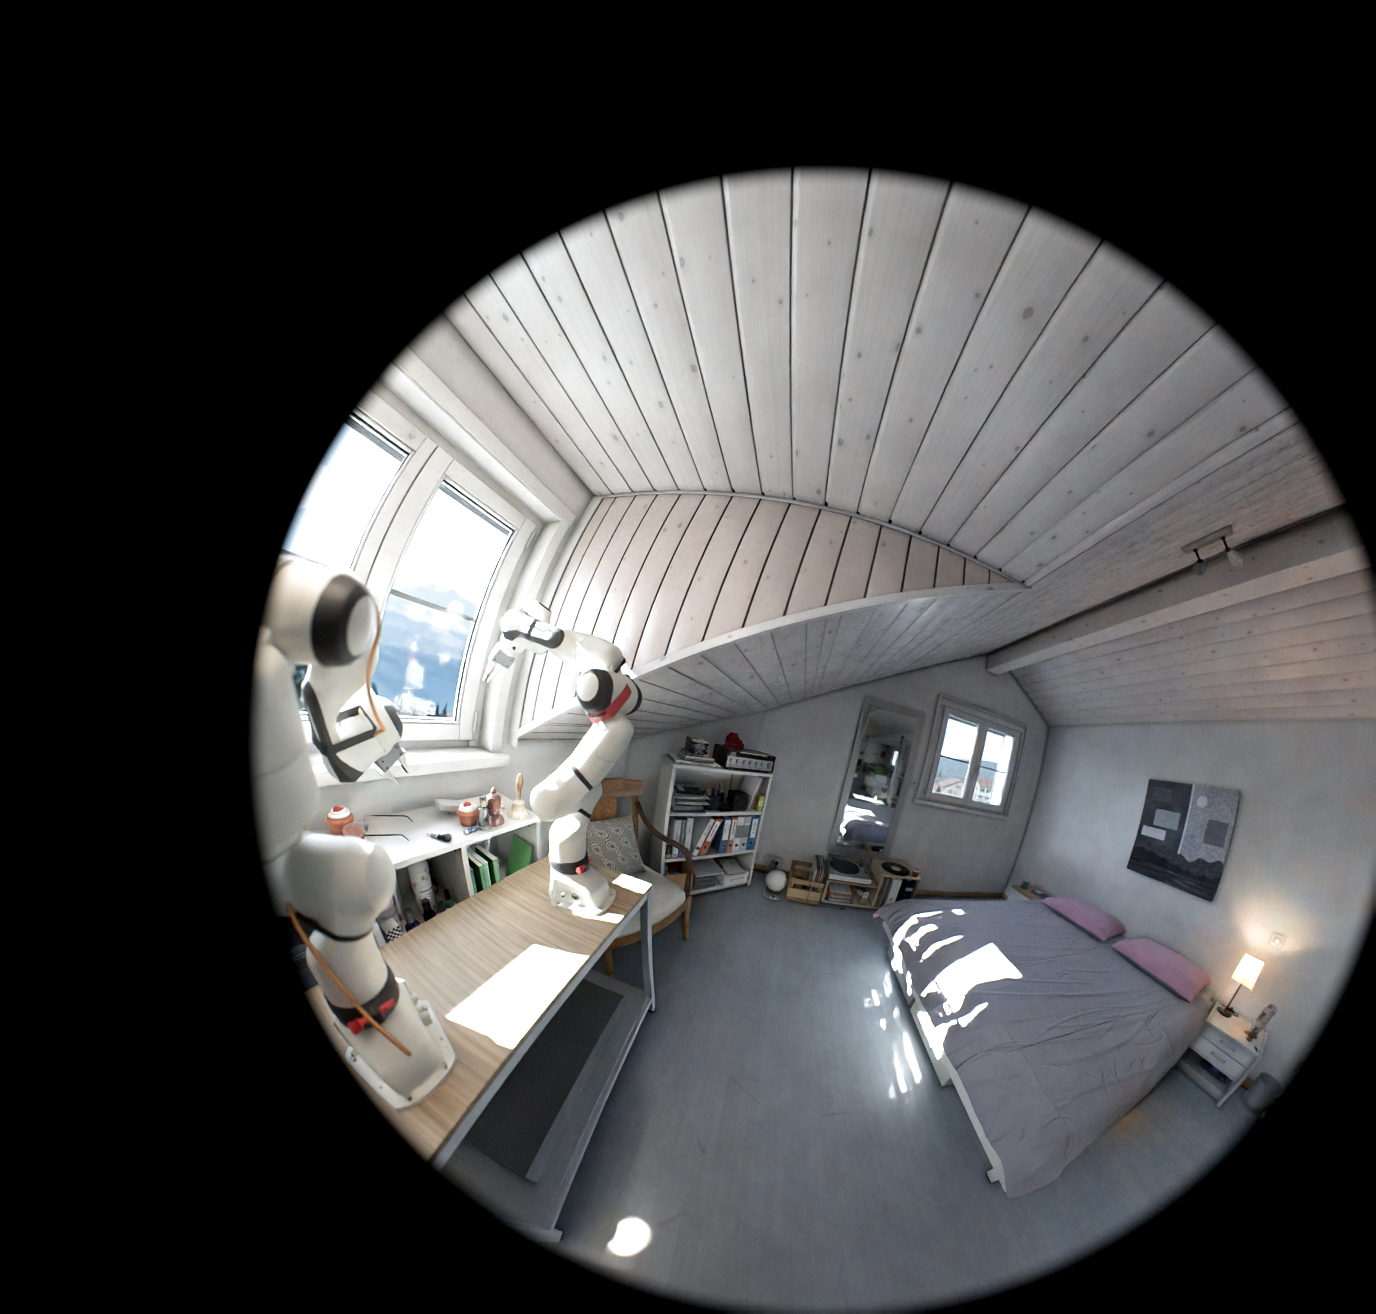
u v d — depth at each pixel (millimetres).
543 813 434
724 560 725
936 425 360
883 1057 777
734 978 1133
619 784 1314
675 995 892
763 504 727
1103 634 1225
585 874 555
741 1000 998
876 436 440
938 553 789
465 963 169
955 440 384
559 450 377
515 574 541
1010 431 302
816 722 2492
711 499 709
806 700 2479
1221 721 754
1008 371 171
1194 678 851
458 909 247
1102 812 1772
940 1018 769
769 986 1143
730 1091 512
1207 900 589
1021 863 2633
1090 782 1991
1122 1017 447
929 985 954
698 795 1714
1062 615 1385
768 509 730
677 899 1193
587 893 527
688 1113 374
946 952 1099
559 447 365
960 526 670
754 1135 357
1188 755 1019
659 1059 545
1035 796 2728
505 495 341
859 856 2564
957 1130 372
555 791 462
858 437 450
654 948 1133
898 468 525
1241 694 542
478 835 388
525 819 580
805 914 1940
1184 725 1074
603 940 459
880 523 756
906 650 1566
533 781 816
